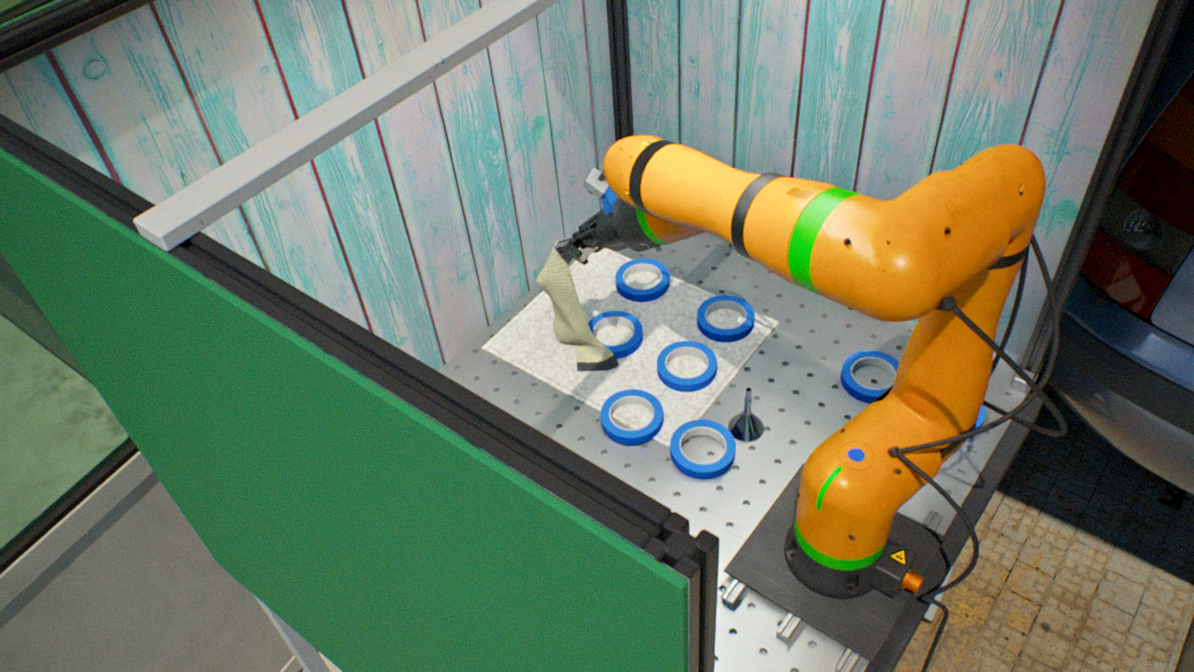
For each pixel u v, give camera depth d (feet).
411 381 1.882
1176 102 5.159
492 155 5.505
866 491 4.046
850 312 6.029
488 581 2.123
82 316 3.228
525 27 5.281
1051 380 6.420
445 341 5.876
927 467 4.213
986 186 3.346
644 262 6.401
